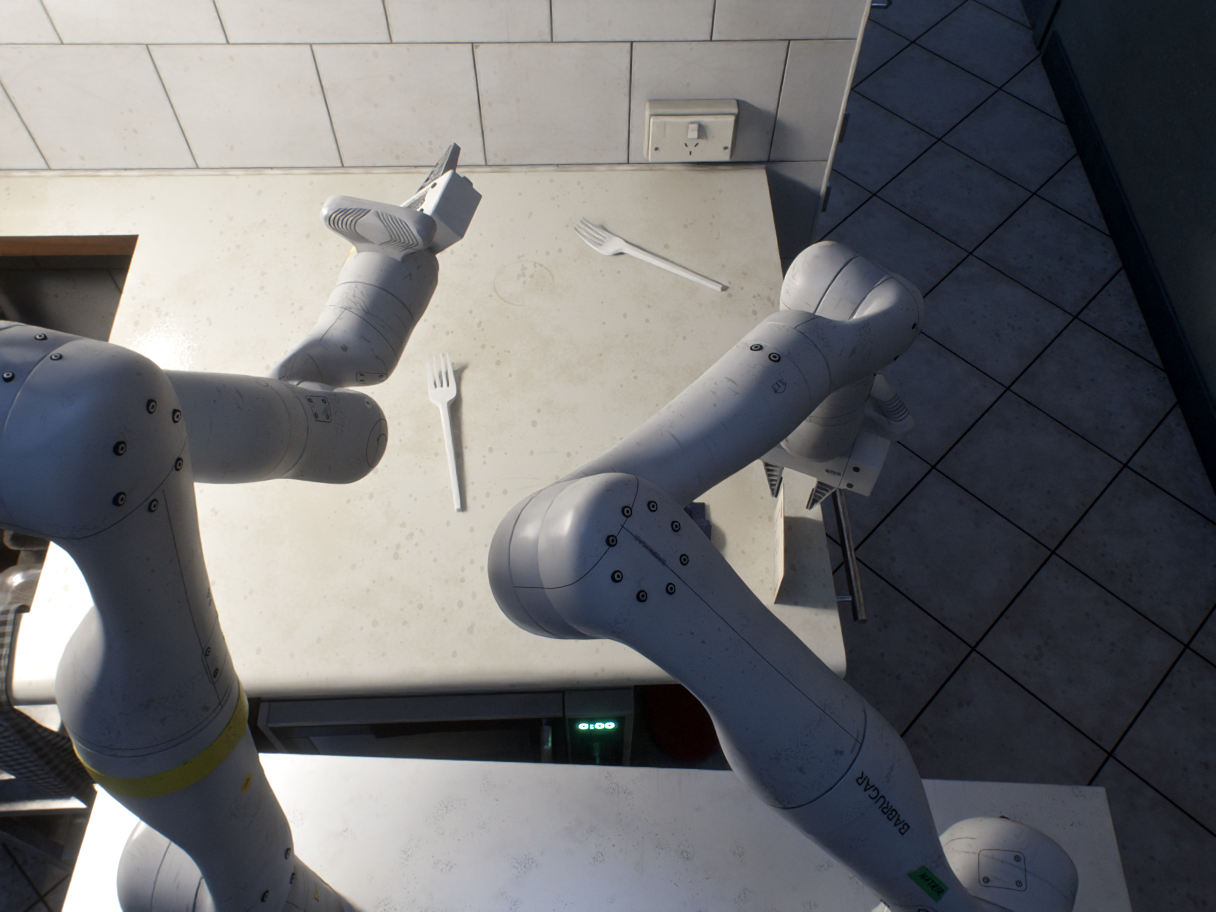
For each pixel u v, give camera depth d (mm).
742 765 626
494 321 1369
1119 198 2692
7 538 1631
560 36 1344
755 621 604
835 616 1150
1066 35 2989
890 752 651
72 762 1245
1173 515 2288
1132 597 2179
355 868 1032
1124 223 2670
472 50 1357
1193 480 2338
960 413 2426
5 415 432
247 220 1459
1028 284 2646
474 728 1303
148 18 1302
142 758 578
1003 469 2345
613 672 1115
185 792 614
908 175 2854
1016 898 717
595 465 656
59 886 1842
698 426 668
